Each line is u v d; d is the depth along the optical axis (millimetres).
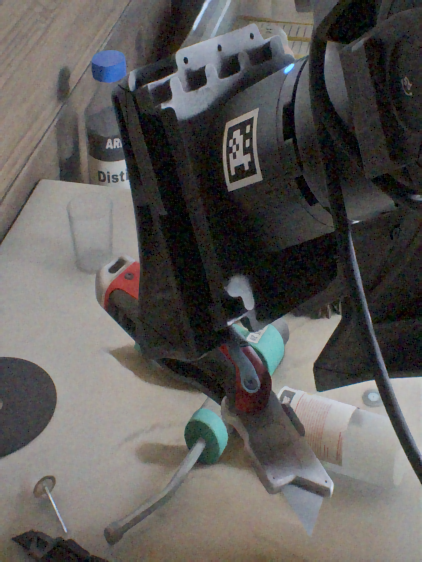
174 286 467
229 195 450
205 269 459
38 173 1349
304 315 1128
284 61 491
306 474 501
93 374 1062
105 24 1566
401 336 511
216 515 921
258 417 518
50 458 976
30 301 1154
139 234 497
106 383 1052
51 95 1374
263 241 456
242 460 970
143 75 463
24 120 1293
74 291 1166
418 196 385
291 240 451
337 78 395
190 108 454
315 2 371
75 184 1334
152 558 887
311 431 933
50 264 1205
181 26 1959
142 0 1742
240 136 440
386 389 424
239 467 964
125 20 1660
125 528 883
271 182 428
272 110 425
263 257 467
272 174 427
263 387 522
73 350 1091
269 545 895
